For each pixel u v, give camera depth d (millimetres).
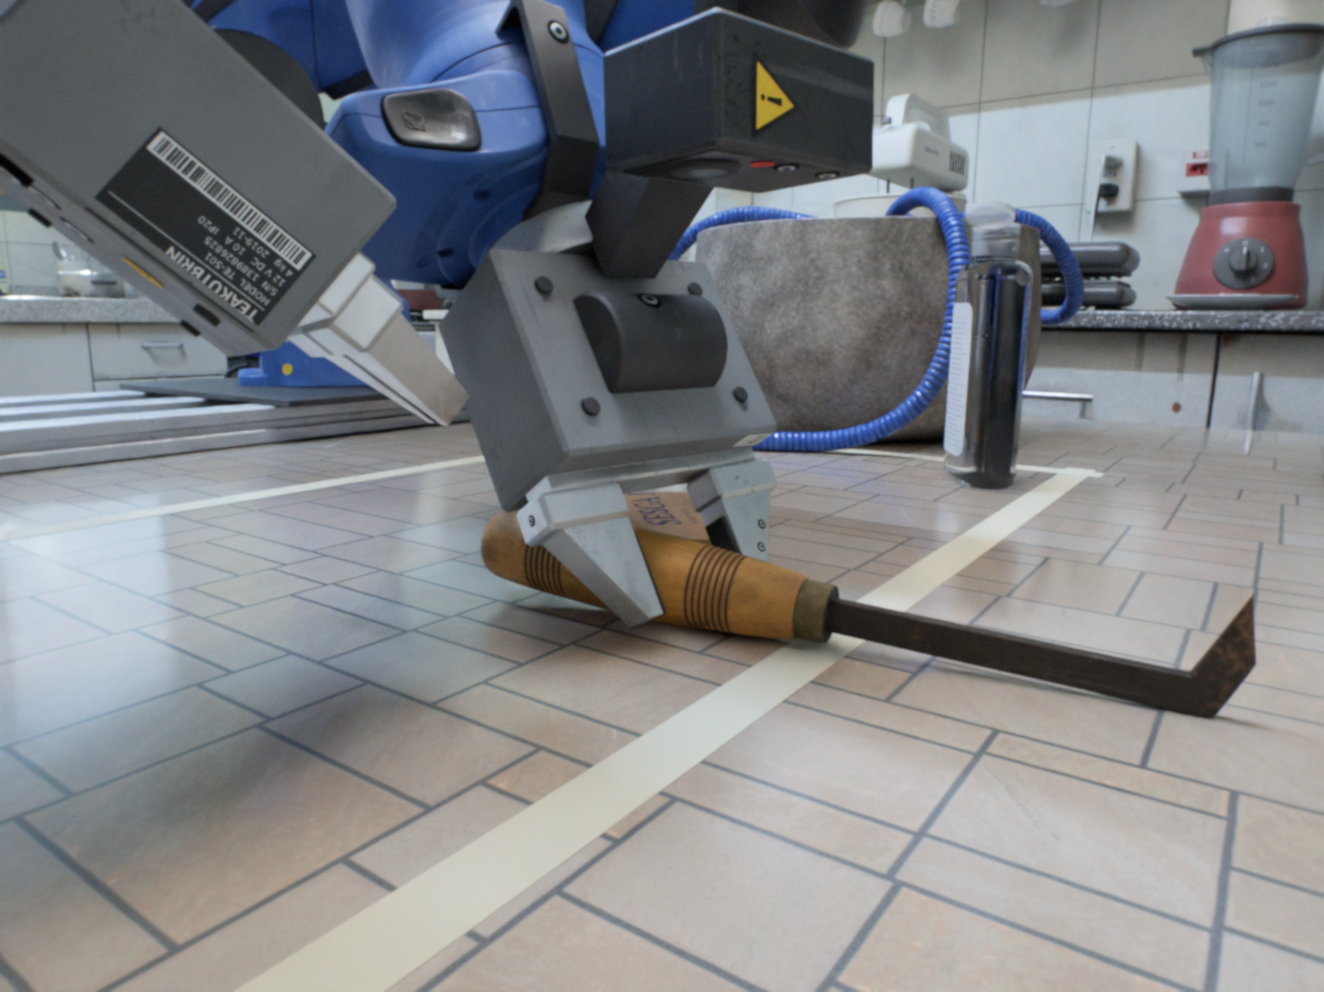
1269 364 1069
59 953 140
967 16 1677
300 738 214
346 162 191
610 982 136
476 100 278
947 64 1712
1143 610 315
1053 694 243
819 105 239
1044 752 210
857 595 330
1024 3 1616
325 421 758
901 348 678
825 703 236
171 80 172
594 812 182
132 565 361
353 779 195
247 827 176
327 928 147
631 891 157
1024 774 199
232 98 178
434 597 323
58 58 163
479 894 156
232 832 174
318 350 246
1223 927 149
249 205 182
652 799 188
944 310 676
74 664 257
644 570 275
